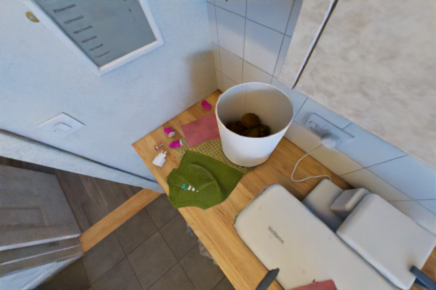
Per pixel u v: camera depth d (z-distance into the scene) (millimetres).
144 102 688
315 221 453
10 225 1064
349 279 389
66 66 438
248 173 697
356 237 408
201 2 546
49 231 1228
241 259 554
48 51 395
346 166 588
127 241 1392
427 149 97
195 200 658
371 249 394
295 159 710
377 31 79
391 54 81
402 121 97
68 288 1266
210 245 581
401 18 71
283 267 410
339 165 613
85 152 675
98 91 537
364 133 445
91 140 652
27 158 531
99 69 479
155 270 1279
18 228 1094
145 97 673
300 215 463
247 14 466
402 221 416
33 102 447
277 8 392
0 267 911
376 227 415
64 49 411
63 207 1498
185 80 748
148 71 600
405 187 463
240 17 491
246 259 553
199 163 729
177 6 508
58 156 587
